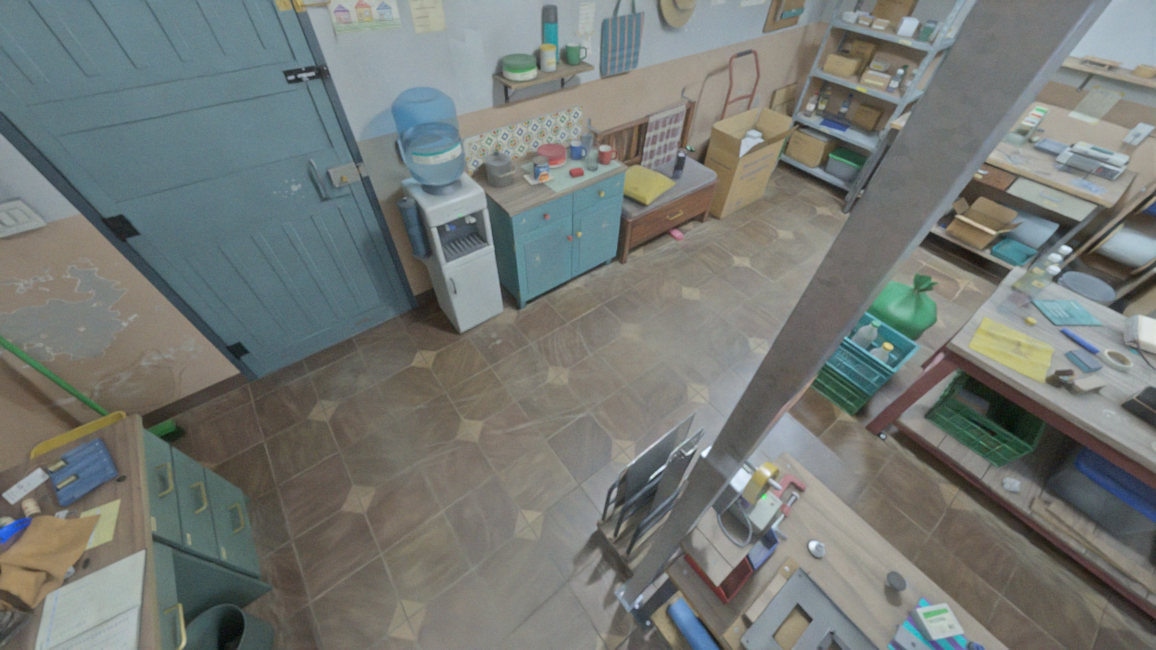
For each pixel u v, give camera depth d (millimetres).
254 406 2289
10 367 1690
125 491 1238
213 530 1514
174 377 2112
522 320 2755
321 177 1937
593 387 2425
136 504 1215
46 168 1429
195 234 1809
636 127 2918
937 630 999
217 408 2273
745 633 994
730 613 1044
